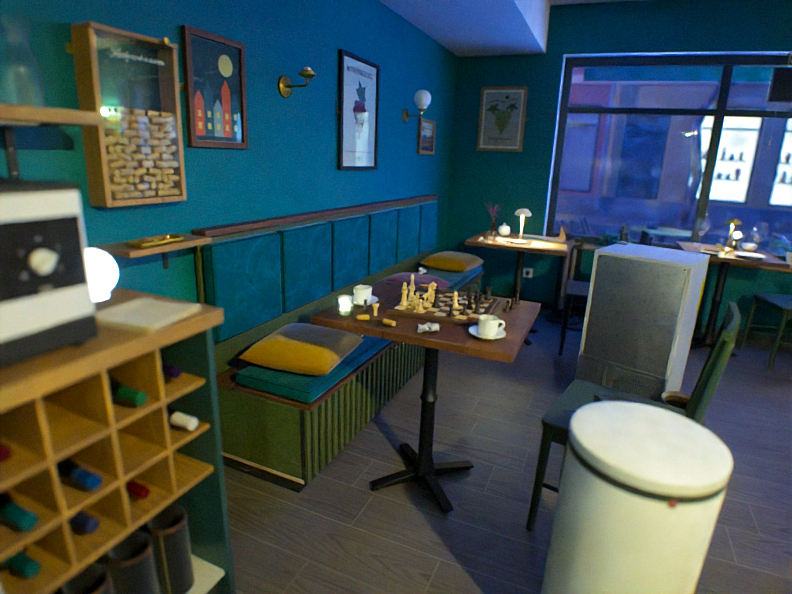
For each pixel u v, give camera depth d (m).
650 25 3.562
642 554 0.984
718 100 3.609
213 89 1.736
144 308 1.096
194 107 1.655
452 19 3.082
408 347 2.654
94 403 0.962
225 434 1.949
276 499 1.831
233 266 1.860
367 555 1.585
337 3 2.388
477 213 4.469
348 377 1.974
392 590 1.455
